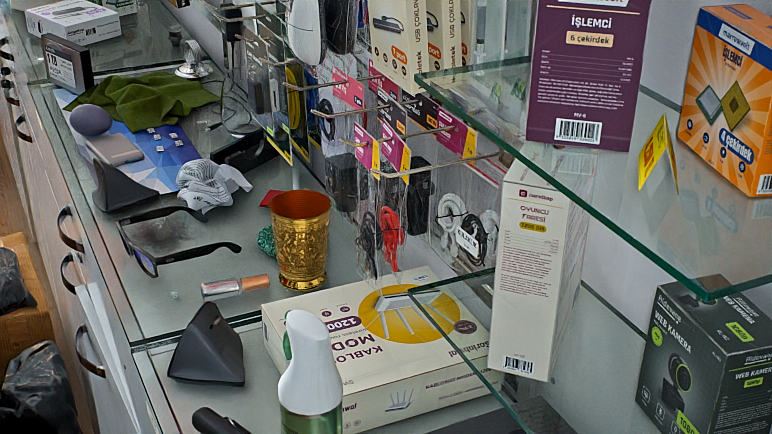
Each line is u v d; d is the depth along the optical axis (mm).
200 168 1567
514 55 1008
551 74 731
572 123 746
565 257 823
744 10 715
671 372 791
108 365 1531
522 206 802
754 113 668
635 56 710
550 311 841
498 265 838
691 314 758
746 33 668
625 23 699
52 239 2449
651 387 826
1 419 2121
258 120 1479
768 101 651
